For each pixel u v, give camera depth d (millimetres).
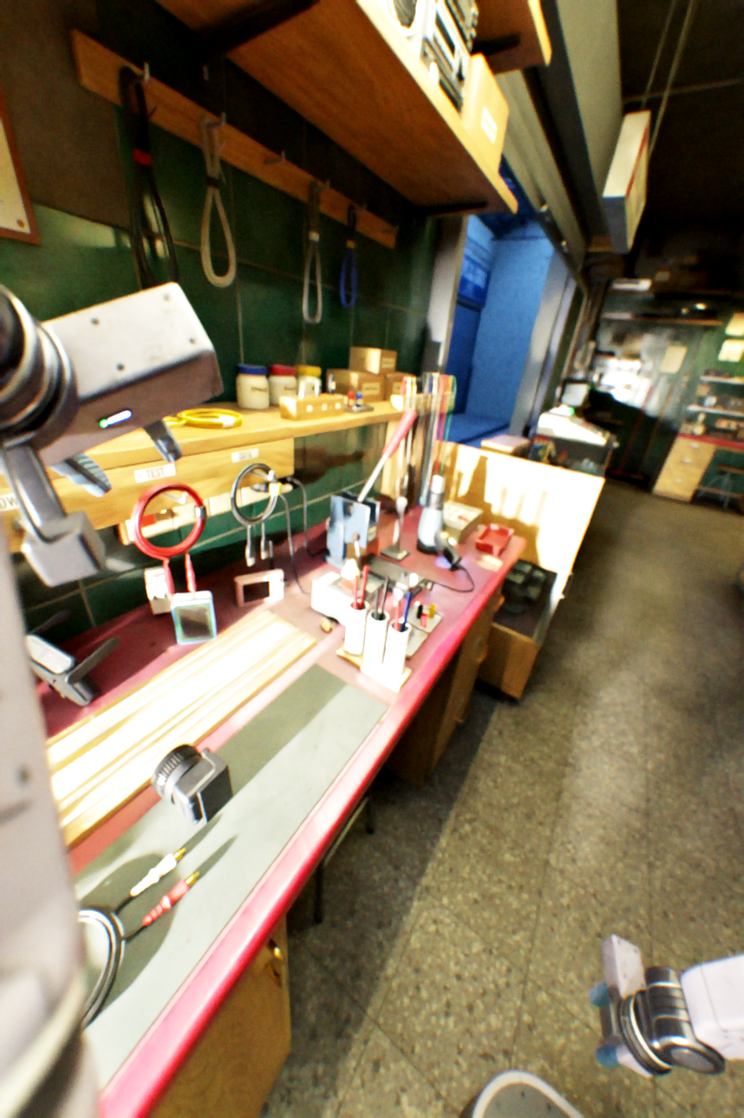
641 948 1066
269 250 786
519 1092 674
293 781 507
